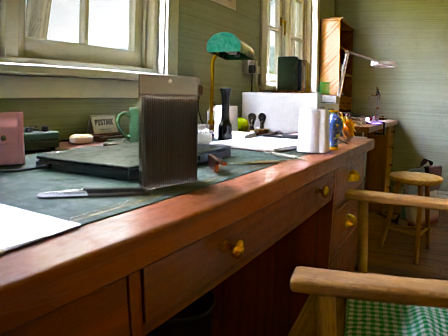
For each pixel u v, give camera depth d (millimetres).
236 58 1581
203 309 1252
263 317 1186
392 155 3484
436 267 2051
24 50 1079
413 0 3214
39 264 264
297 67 2319
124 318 371
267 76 2554
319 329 444
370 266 2101
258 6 2186
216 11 1813
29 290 243
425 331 615
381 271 2029
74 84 1146
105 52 1359
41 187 502
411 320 679
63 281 268
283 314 1150
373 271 2033
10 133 651
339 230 1140
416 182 2075
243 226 581
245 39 2084
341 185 1104
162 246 368
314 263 1083
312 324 718
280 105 1728
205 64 1777
